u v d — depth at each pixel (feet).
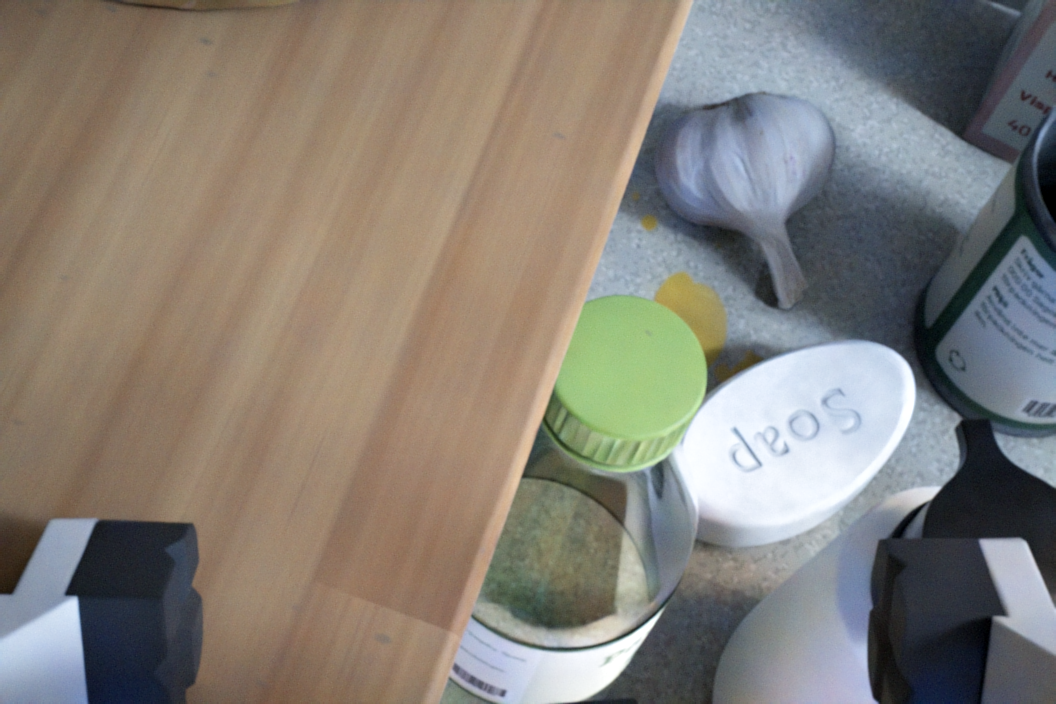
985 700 0.604
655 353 1.311
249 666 0.689
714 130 2.108
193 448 0.723
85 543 0.626
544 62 0.825
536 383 0.756
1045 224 1.874
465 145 0.800
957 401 2.165
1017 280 1.956
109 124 0.780
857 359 2.063
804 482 2.010
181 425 0.726
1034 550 1.527
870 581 1.622
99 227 0.758
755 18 2.381
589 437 1.290
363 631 0.701
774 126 2.086
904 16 2.417
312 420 0.735
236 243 0.764
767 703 1.778
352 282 0.764
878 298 2.226
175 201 0.769
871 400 2.048
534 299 0.773
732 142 2.096
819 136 2.124
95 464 0.714
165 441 0.722
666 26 0.843
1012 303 1.982
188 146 0.781
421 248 0.775
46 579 0.605
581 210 0.794
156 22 0.805
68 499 0.707
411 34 0.821
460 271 0.773
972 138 2.331
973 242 2.042
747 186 2.101
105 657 0.607
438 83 0.812
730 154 2.094
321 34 0.814
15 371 0.726
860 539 1.647
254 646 0.692
